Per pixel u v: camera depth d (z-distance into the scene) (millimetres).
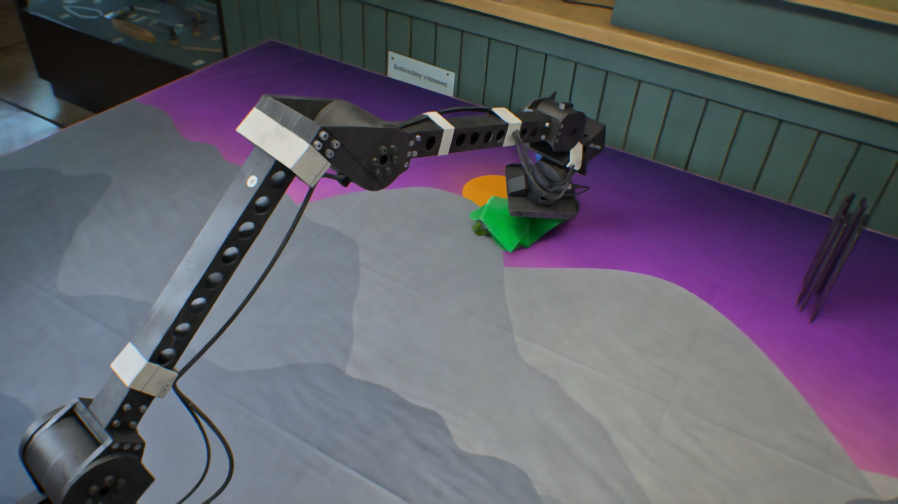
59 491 584
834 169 1482
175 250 1128
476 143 840
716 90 1515
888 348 1052
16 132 2808
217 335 636
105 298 1031
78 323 987
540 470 844
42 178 1265
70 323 987
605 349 1013
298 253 1142
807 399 961
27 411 865
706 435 902
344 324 1019
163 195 1247
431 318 1041
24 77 3192
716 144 1587
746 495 835
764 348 1035
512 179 1115
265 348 972
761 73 1431
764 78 1433
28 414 861
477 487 820
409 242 1184
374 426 880
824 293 1042
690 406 938
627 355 1006
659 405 936
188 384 914
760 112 1491
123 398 609
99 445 609
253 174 619
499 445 869
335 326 1015
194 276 614
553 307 1077
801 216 1325
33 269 1071
